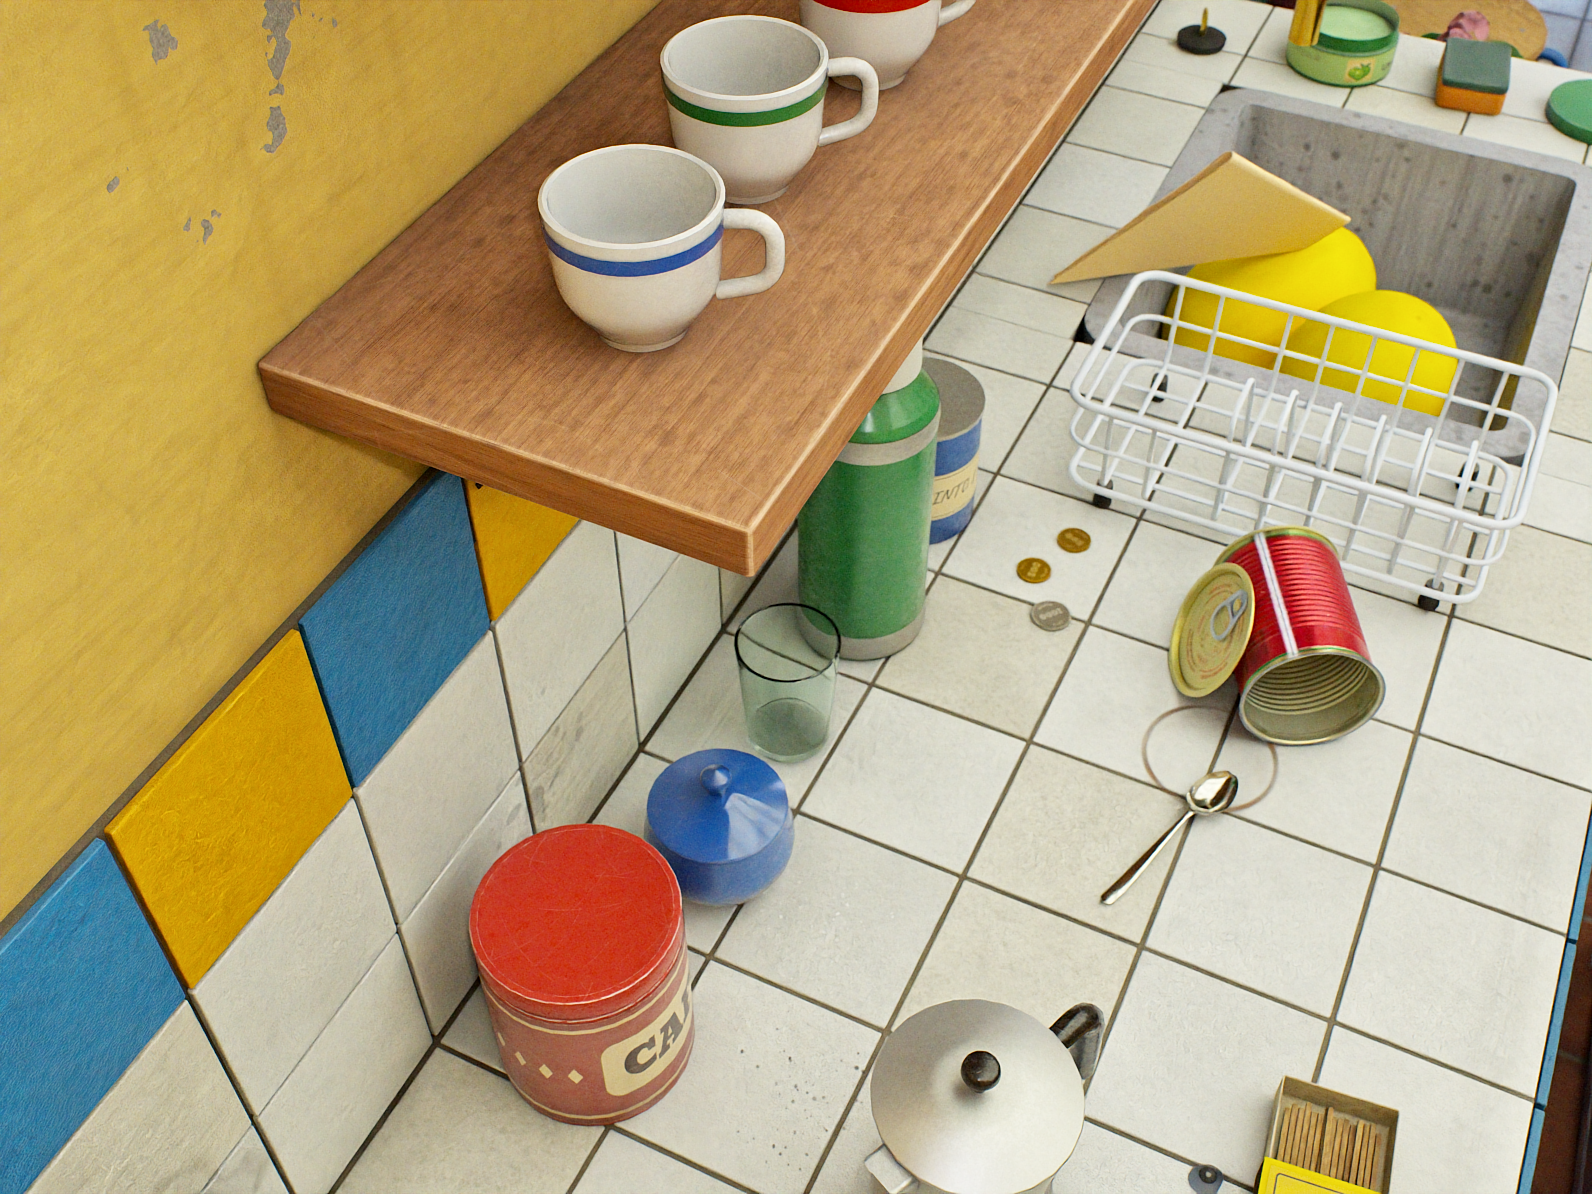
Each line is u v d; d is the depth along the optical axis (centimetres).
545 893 85.4
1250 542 110.1
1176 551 120.5
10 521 53.4
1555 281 142.4
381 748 77.8
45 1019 61.6
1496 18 242.5
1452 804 105.0
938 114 73.4
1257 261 147.6
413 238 67.0
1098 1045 80.8
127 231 54.0
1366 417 130.2
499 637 85.1
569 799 100.1
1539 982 96.3
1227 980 96.6
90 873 61.3
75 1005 63.0
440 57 66.3
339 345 62.3
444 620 79.4
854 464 100.2
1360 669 108.0
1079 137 158.7
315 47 59.4
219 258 58.4
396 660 76.5
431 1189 88.0
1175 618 116.0
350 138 62.8
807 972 96.9
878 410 98.7
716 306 63.8
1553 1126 186.5
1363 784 106.1
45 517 54.7
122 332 55.2
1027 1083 75.1
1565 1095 189.1
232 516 63.6
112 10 50.6
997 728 109.4
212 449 61.3
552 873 86.3
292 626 68.8
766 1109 91.1
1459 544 120.9
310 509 68.0
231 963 71.9
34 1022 61.1
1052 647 114.2
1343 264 146.5
